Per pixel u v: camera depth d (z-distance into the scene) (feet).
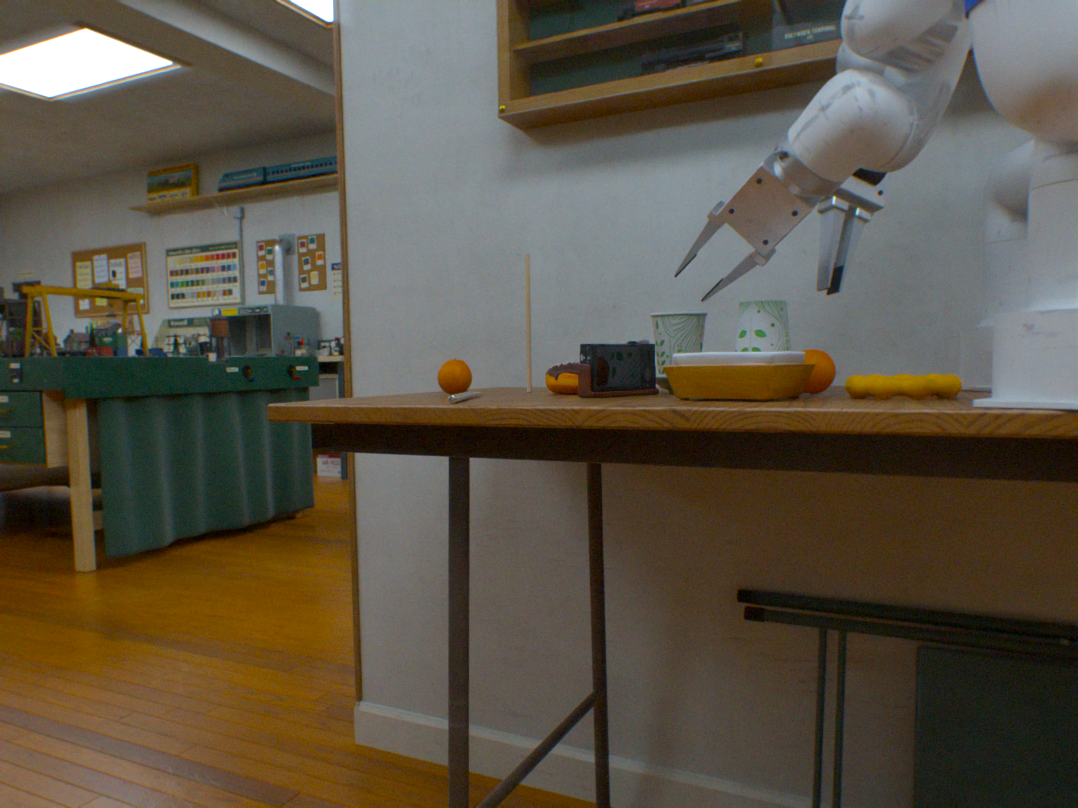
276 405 3.211
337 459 19.647
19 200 26.907
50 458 10.558
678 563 4.579
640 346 3.299
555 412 2.654
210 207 22.974
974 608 3.917
